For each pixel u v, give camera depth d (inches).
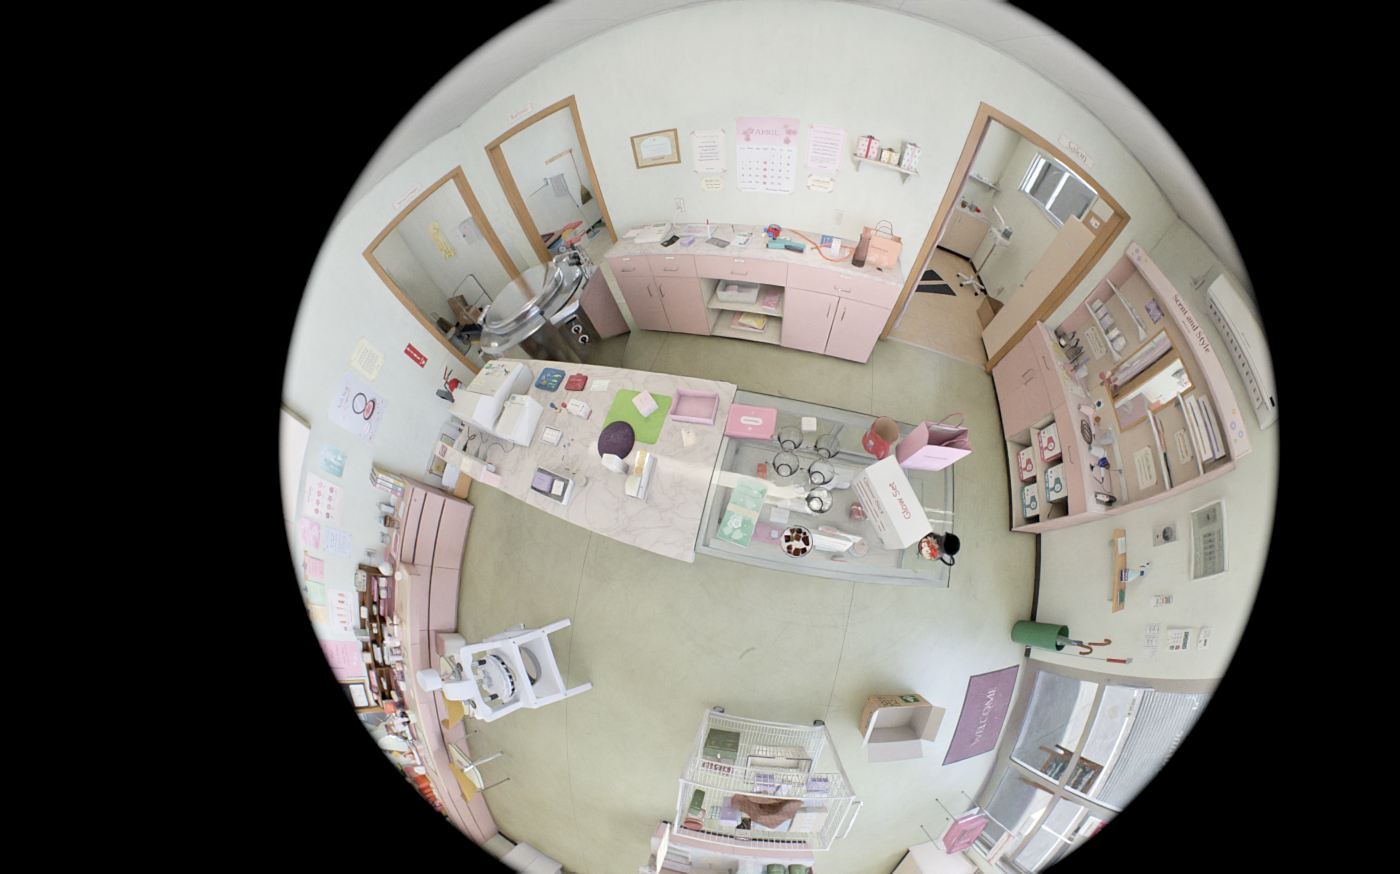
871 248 54.11
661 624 58.69
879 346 93.28
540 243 66.11
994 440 82.67
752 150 42.23
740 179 49.89
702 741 43.65
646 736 45.16
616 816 27.40
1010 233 86.32
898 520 29.48
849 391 85.36
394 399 31.22
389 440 30.72
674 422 39.19
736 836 17.64
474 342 90.31
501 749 28.02
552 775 30.06
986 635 59.00
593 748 40.00
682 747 45.06
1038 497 60.29
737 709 51.42
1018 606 61.82
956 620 61.27
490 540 59.95
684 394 40.34
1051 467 63.35
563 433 37.56
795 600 63.25
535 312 48.43
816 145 39.45
